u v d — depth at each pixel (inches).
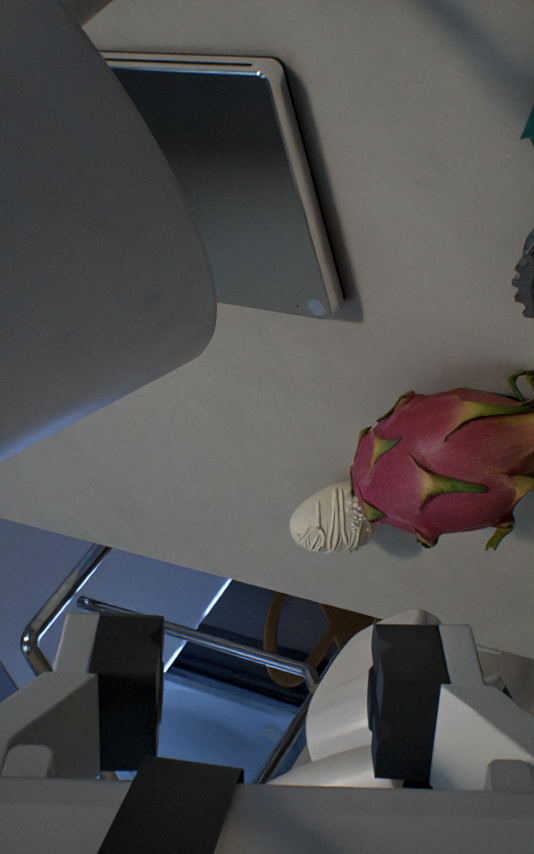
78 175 9.35
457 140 22.08
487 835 5.66
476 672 7.30
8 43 8.76
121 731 7.36
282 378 29.09
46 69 8.90
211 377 30.48
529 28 19.93
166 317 10.84
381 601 33.22
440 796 5.91
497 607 30.73
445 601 31.70
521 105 20.94
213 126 23.96
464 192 22.77
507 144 21.60
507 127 21.37
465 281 24.19
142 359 11.27
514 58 20.42
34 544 61.82
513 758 6.73
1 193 9.17
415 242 24.18
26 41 8.79
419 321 25.55
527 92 20.72
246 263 26.08
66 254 9.68
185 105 23.97
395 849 5.57
